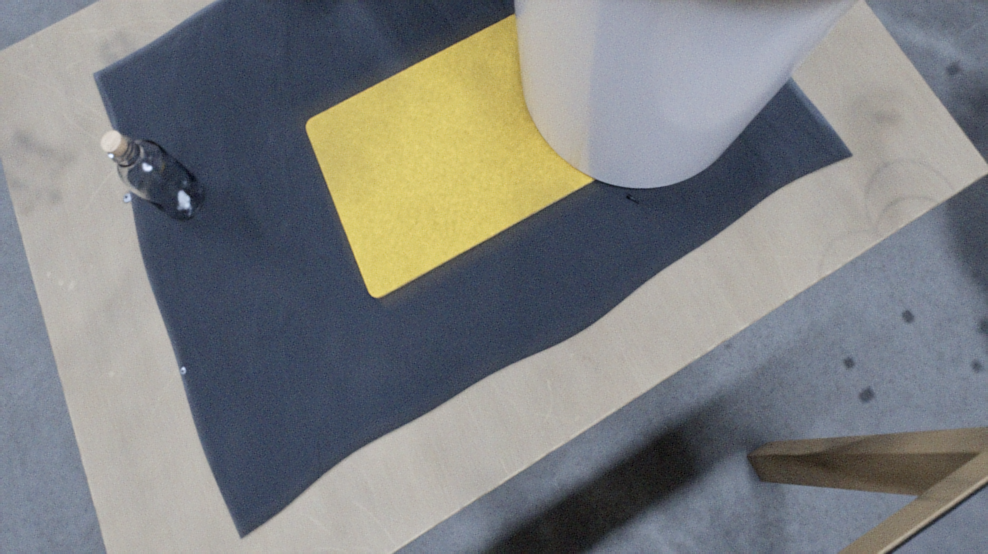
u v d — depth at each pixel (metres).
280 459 0.469
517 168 0.520
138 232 0.524
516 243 0.507
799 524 0.963
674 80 0.346
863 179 0.510
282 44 0.566
